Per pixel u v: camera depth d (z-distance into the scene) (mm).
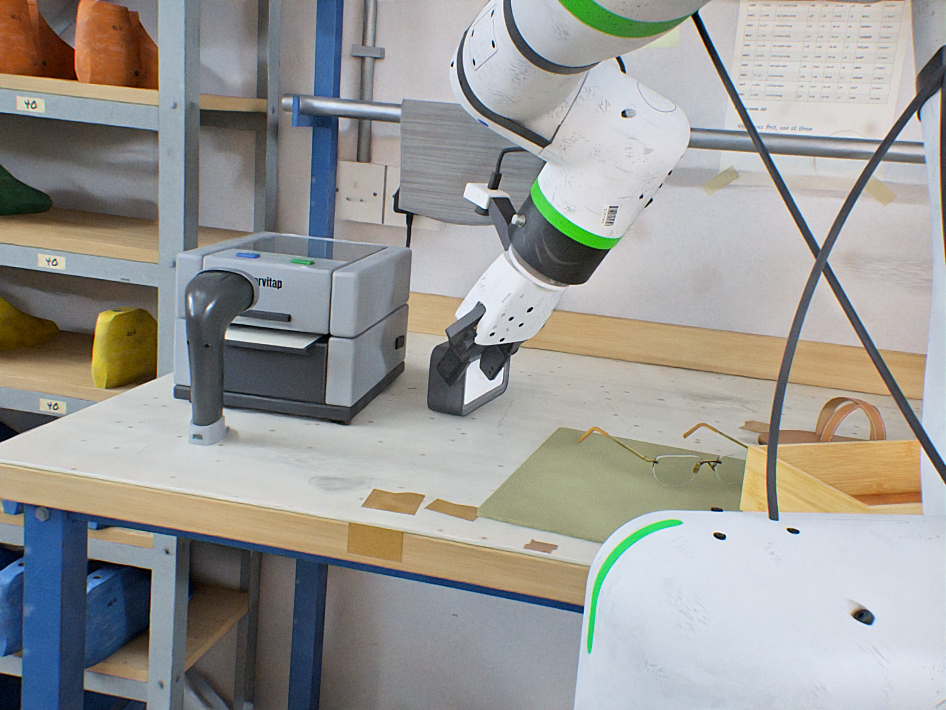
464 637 1747
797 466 983
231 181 1698
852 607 469
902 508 841
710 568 466
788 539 489
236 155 1687
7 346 1648
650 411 1296
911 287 1470
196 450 1030
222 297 1014
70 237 1463
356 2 1591
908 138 1437
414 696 1792
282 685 1854
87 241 1446
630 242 1554
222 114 1652
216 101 1451
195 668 1871
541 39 761
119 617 1587
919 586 478
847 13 1426
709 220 1520
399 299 1286
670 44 1488
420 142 1440
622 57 1508
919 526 516
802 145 1324
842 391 1476
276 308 1122
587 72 981
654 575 470
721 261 1527
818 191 1476
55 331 1729
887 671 458
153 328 1573
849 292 1491
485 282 1108
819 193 1477
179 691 1575
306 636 1719
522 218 1066
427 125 1433
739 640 451
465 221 1445
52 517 1005
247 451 1037
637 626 466
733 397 1396
